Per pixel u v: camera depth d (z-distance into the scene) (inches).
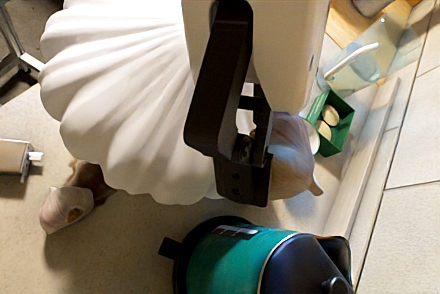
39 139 15.16
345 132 23.90
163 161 9.67
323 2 3.28
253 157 4.52
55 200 12.92
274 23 3.08
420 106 23.59
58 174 15.00
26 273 13.09
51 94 9.34
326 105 25.35
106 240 14.95
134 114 9.31
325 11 3.68
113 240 15.10
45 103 9.73
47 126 15.54
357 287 16.10
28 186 14.24
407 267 14.51
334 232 20.21
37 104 15.69
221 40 3.24
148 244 15.79
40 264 13.42
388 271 15.23
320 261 10.16
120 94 9.18
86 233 14.66
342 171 24.60
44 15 53.41
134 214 15.99
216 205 18.36
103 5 10.15
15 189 13.97
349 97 28.65
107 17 9.74
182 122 9.66
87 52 9.36
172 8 9.77
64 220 12.99
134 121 9.30
